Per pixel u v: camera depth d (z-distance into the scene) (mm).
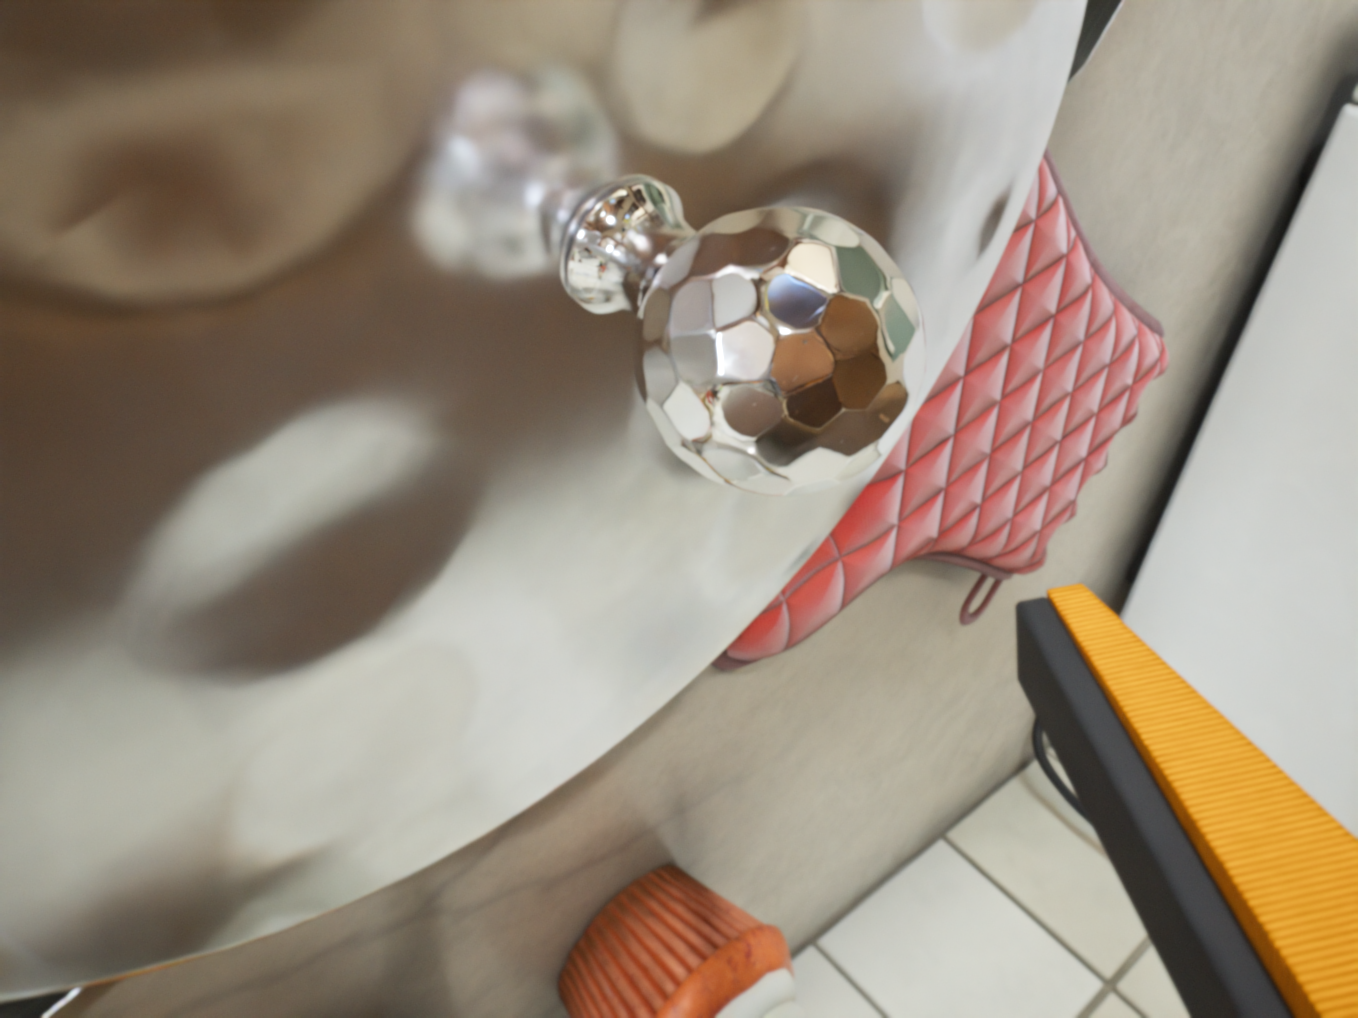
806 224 119
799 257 115
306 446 122
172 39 98
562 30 120
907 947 595
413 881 338
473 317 129
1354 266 569
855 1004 563
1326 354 583
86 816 126
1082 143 429
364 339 120
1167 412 626
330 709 144
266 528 125
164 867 138
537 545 154
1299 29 523
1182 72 461
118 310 103
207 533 119
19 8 89
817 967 575
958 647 561
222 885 146
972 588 502
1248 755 60
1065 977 601
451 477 138
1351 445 581
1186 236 538
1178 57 453
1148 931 60
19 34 90
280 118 106
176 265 105
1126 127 448
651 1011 395
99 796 126
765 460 115
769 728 456
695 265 117
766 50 144
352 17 106
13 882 124
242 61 103
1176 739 62
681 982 397
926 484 393
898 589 485
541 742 180
